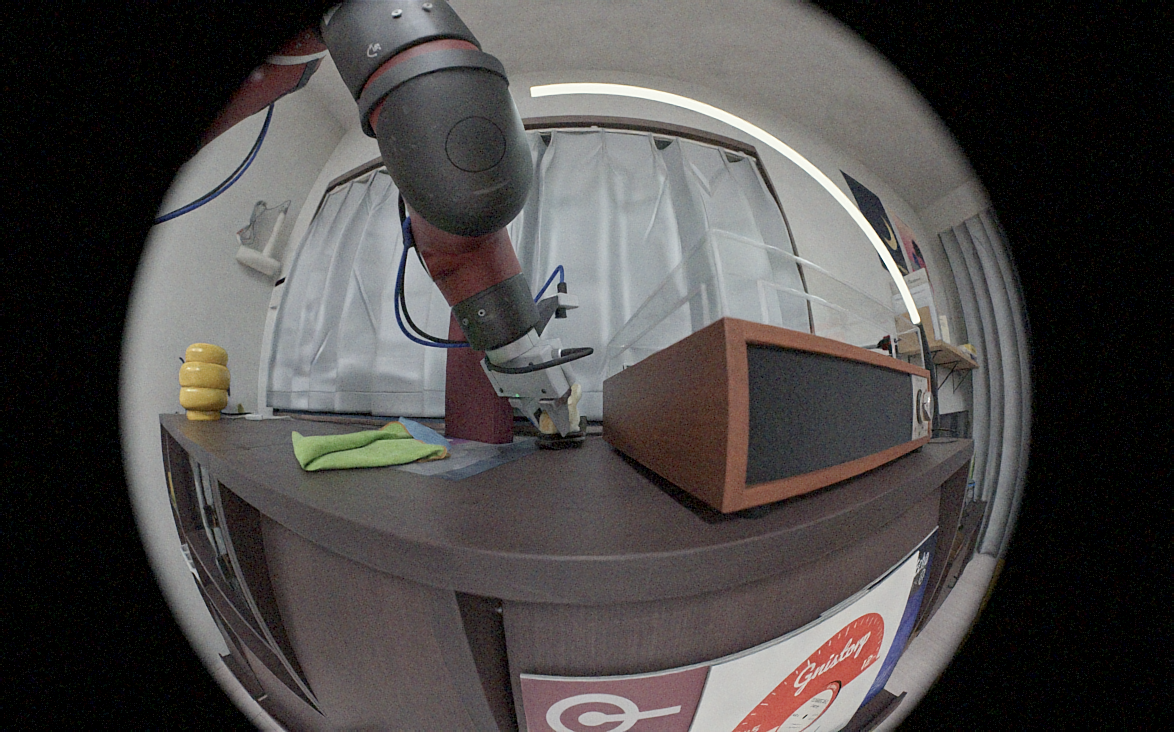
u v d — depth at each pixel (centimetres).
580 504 14.2
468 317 24.1
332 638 11.6
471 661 8.6
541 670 12.3
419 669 11.8
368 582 13.4
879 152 43.1
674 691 10.9
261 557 12.3
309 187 60.2
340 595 12.9
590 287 57.0
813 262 57.7
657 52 48.1
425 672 11.8
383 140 7.6
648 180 58.5
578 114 60.4
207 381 21.9
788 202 58.6
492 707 8.8
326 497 10.3
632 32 39.1
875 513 8.3
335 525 8.6
